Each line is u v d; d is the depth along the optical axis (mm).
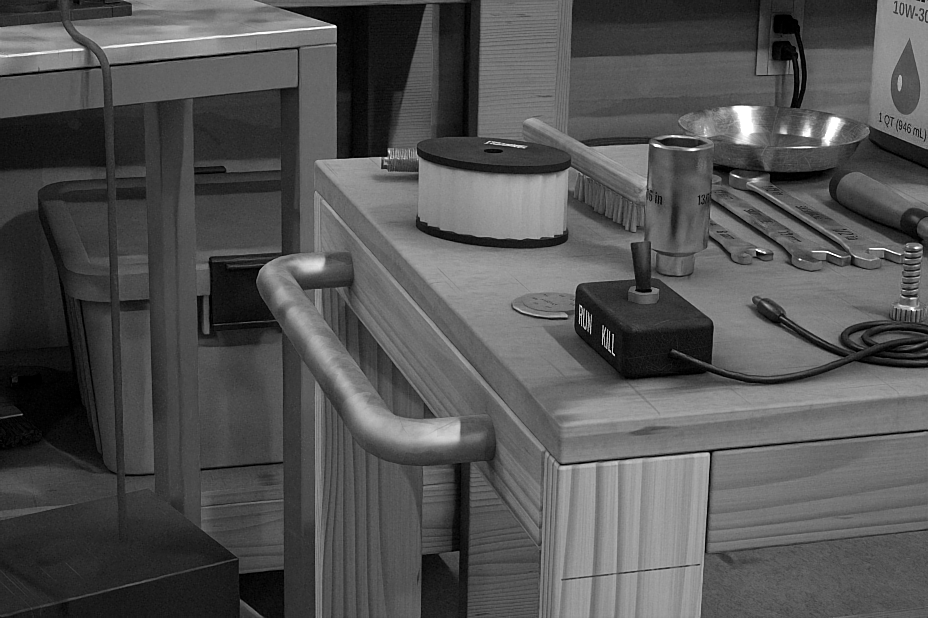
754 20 2928
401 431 856
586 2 2847
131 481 2319
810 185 1142
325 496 1224
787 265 988
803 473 815
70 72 1621
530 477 818
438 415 949
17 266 2729
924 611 1388
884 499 830
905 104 1194
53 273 2746
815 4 2948
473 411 892
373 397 888
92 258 2279
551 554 799
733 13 2916
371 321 1066
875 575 2651
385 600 1256
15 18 1709
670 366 827
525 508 828
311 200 1775
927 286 959
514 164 997
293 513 1873
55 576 1861
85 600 1826
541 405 799
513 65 2206
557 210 1014
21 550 1913
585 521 793
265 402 2340
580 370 835
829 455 816
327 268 1096
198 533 1958
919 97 1180
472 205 1009
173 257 2037
